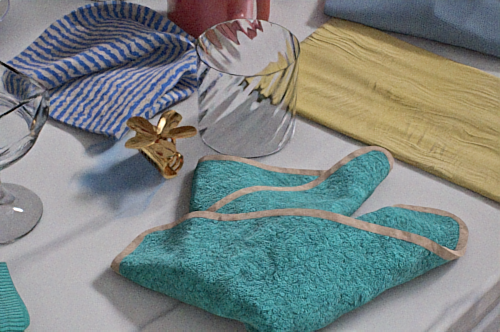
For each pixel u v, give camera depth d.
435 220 0.790
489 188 0.821
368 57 0.960
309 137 0.873
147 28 0.941
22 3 1.027
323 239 0.719
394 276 0.721
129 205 0.805
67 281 0.743
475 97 0.913
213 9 0.955
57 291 0.735
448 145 0.862
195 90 0.912
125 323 0.714
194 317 0.719
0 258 0.759
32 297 0.731
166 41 0.923
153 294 0.735
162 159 0.817
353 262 0.715
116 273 0.750
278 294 0.692
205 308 0.706
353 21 1.000
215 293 0.700
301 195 0.794
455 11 0.974
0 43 0.973
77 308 0.724
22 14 1.012
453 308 0.729
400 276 0.726
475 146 0.863
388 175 0.837
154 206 0.805
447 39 0.970
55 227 0.785
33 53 0.945
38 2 1.029
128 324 0.713
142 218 0.794
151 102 0.872
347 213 0.767
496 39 0.956
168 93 0.897
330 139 0.871
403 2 0.991
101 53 0.908
